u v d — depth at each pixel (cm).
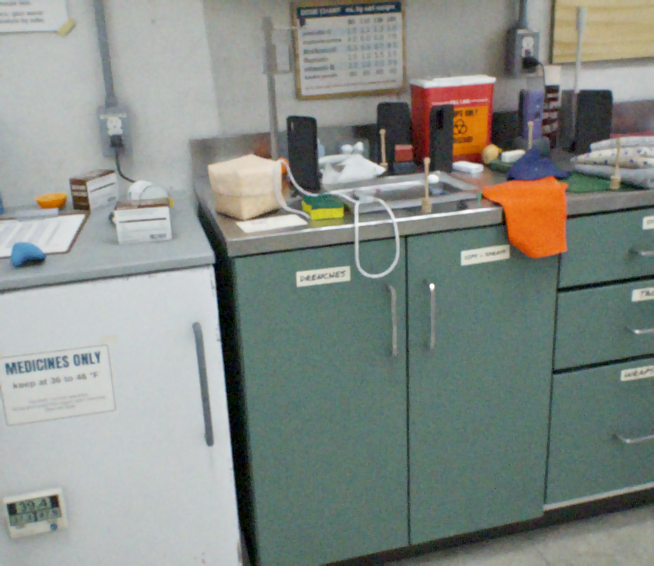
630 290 177.2
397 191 177.3
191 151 200.4
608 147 185.0
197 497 163.2
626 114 229.4
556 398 181.5
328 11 198.7
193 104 198.3
